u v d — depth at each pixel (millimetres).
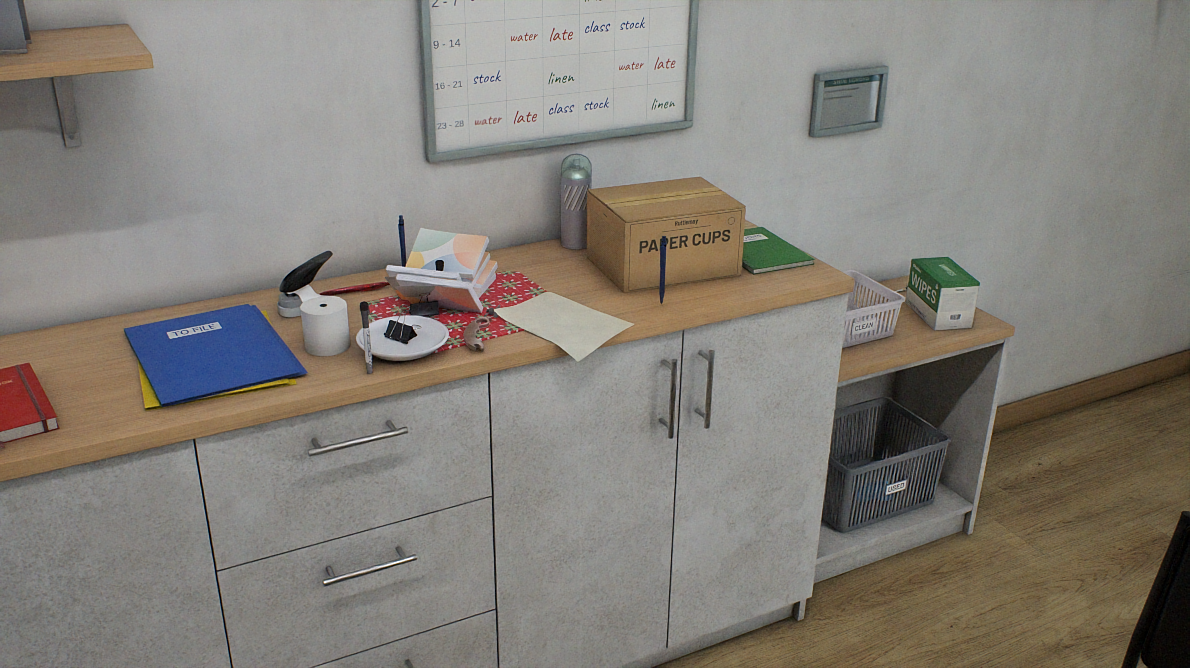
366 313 1844
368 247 2290
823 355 2356
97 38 1801
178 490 1789
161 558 1822
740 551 2477
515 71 2280
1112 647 2635
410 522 2027
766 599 2585
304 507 1911
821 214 2831
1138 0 3066
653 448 2234
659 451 2245
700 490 2343
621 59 2382
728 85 2546
